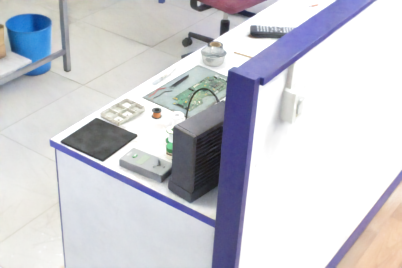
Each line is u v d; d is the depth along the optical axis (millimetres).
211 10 4681
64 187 2059
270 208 1805
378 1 1928
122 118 2101
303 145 1842
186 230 1814
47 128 3385
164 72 2360
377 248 2778
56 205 2903
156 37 4289
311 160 1947
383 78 2270
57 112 3511
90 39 4221
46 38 3724
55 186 3009
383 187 2900
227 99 1490
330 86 1851
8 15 4451
